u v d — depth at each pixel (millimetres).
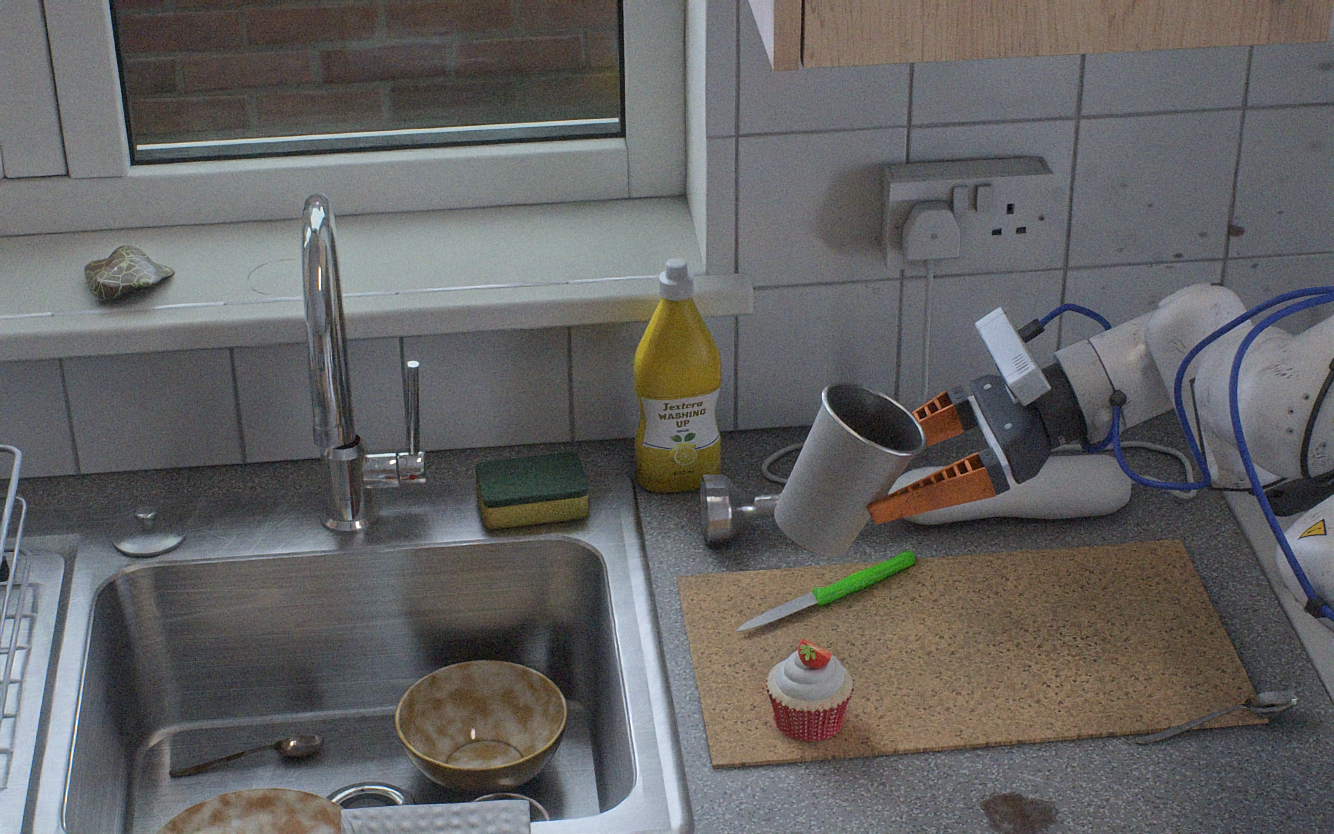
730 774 1893
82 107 2231
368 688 2218
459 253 2255
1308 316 2309
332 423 1901
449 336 2220
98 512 2199
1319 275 2286
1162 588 2083
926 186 2144
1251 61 2161
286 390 2231
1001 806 1856
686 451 2198
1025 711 1946
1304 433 1493
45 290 2205
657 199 2342
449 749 2164
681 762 1901
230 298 2188
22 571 2135
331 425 1902
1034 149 2183
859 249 2218
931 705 1954
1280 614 2057
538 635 2210
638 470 2219
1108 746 1915
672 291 2122
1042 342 2292
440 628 2196
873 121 2152
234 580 2150
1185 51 2148
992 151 2180
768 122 2141
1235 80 2169
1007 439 1834
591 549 2150
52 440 2232
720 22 2087
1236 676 1980
